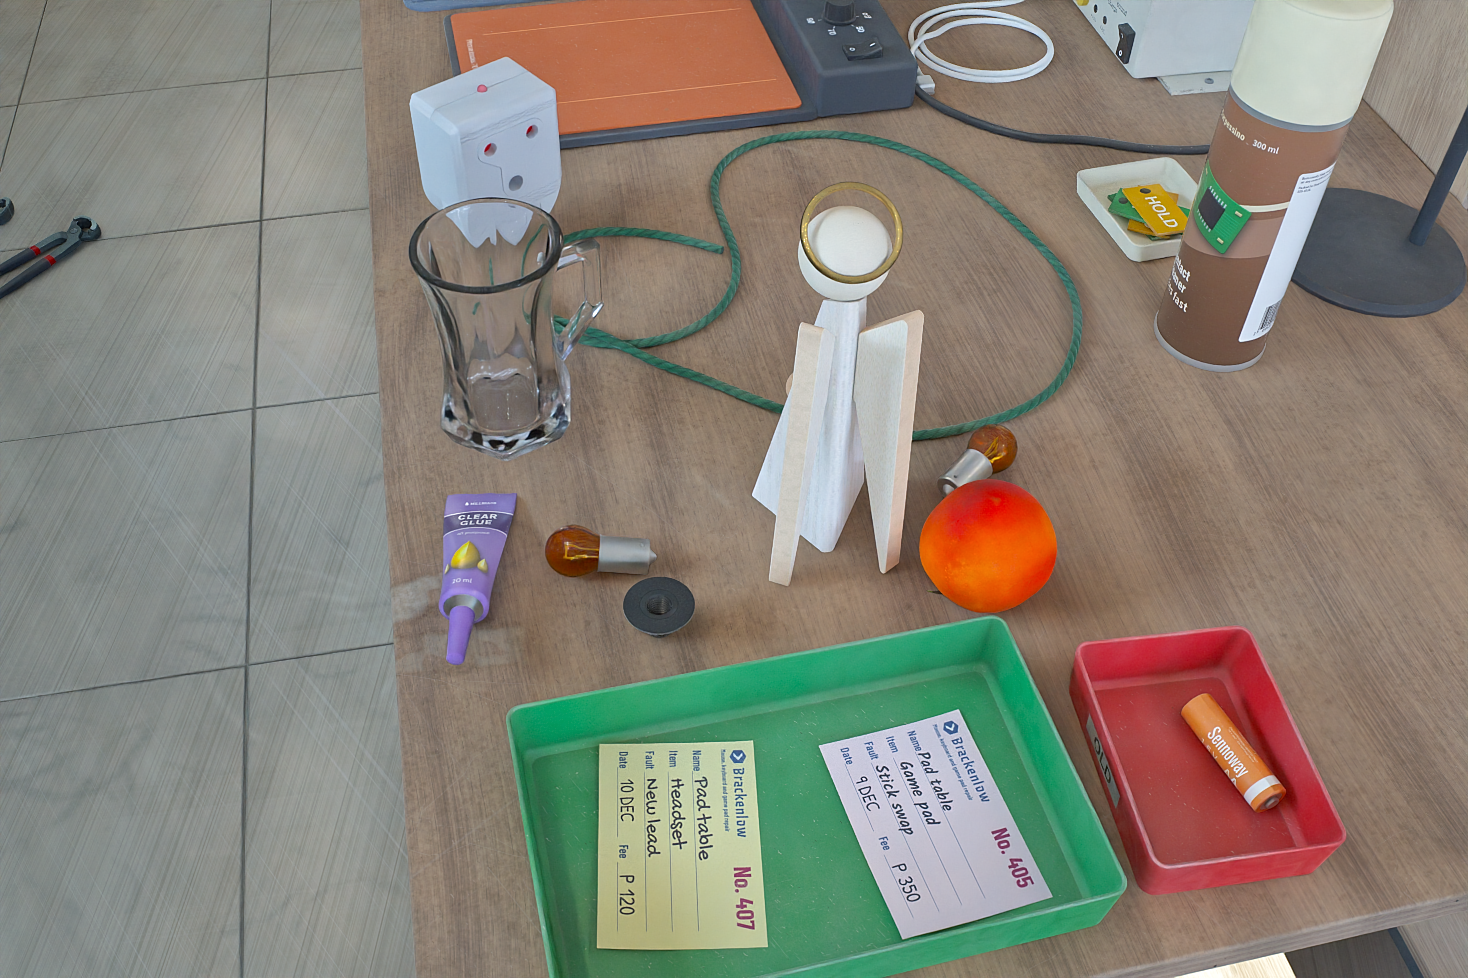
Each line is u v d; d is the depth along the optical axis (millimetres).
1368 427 676
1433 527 631
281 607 1526
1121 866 513
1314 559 617
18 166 2088
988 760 541
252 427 1716
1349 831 524
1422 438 671
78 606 1520
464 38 888
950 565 568
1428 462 660
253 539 1592
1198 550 619
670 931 489
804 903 499
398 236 761
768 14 916
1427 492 646
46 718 1420
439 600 571
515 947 486
